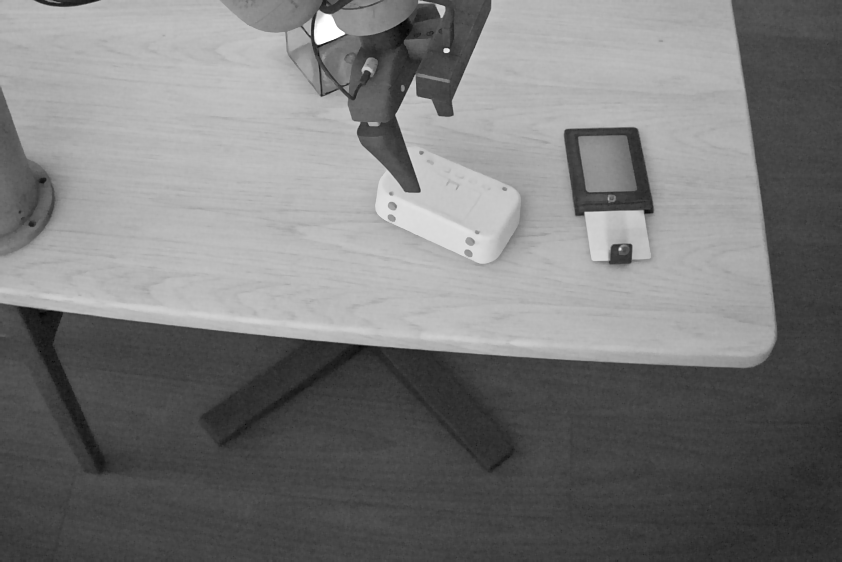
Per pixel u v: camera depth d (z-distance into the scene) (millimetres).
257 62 1274
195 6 1341
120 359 1835
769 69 2271
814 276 1911
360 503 1652
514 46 1283
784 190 2050
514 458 1698
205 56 1282
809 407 1731
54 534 1611
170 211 1129
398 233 1106
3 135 1034
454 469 1688
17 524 1621
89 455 1634
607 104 1218
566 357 1024
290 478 1683
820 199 2031
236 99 1235
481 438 1690
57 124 1214
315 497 1660
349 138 1193
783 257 1944
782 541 1571
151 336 1867
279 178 1157
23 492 1660
